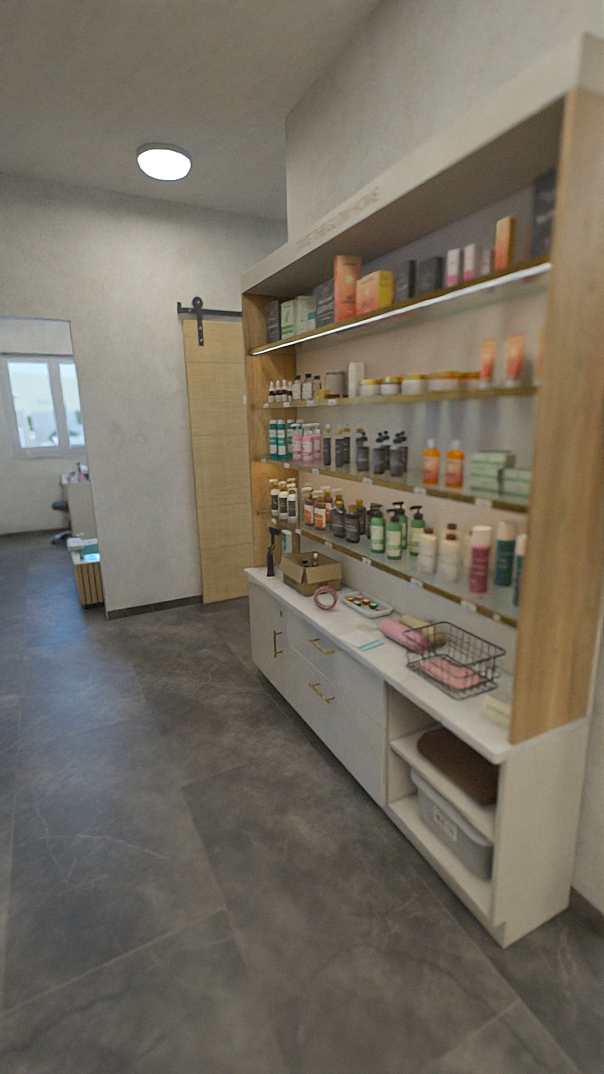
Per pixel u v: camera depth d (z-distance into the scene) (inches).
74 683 117.13
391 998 53.69
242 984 55.23
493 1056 49.03
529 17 53.64
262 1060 48.98
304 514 94.64
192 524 158.61
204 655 129.11
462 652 67.89
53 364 254.75
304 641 89.83
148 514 151.92
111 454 143.86
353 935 59.95
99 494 144.64
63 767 89.35
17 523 259.86
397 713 70.22
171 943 59.56
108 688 114.60
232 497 160.10
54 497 264.92
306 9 74.06
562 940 59.18
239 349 151.47
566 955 57.62
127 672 121.50
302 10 74.22
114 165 117.80
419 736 71.57
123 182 126.24
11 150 111.15
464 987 54.60
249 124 102.10
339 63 82.69
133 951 58.88
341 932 60.31
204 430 151.77
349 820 76.37
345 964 56.93
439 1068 48.20
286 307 91.49
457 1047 49.72
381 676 67.28
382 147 75.97
